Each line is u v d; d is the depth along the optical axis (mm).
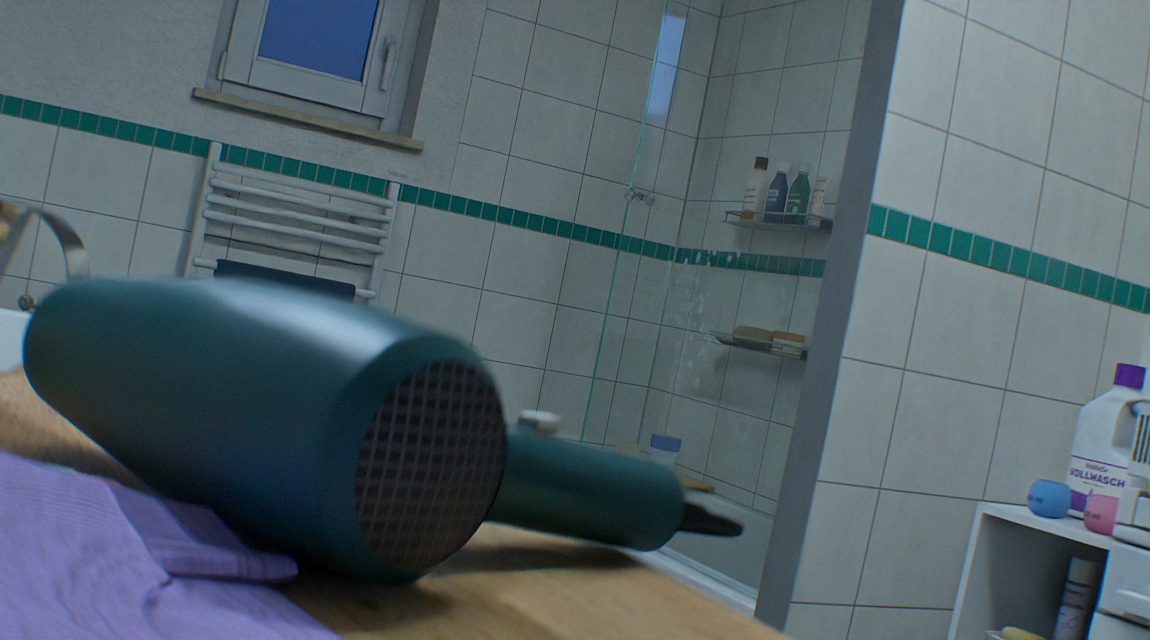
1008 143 2032
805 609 1918
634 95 3720
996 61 2005
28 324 436
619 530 456
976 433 2056
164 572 269
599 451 456
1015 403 2094
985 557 2050
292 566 321
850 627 1966
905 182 1932
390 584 341
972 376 2038
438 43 3433
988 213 2023
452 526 346
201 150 3156
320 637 279
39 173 2974
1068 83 2091
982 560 2048
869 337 1925
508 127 3543
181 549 301
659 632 359
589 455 446
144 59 3074
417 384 327
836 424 1911
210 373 344
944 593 2058
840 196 1966
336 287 3242
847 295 1909
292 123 3267
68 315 415
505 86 3528
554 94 3600
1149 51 2192
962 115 1978
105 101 3040
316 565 349
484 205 3532
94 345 390
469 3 3463
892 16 1920
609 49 3668
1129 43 2163
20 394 552
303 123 3281
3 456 300
